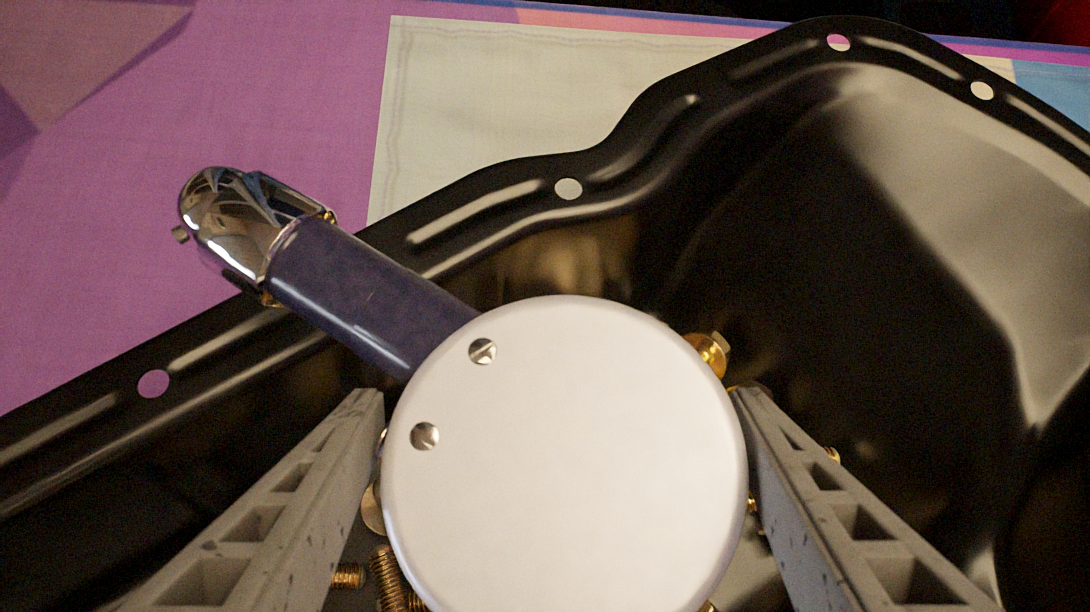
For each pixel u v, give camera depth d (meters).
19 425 0.188
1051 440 0.217
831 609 0.096
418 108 0.322
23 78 0.316
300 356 0.201
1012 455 0.222
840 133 0.248
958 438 0.232
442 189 0.220
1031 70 0.350
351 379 0.221
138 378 0.194
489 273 0.222
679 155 0.229
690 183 0.249
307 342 0.201
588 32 0.342
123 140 0.309
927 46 0.250
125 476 0.196
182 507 0.228
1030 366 0.224
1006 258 0.233
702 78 0.240
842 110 0.249
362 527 0.257
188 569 0.096
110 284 0.286
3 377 0.270
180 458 0.203
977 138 0.242
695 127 0.233
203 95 0.319
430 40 0.335
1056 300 0.229
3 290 0.282
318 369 0.210
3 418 0.189
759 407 0.142
